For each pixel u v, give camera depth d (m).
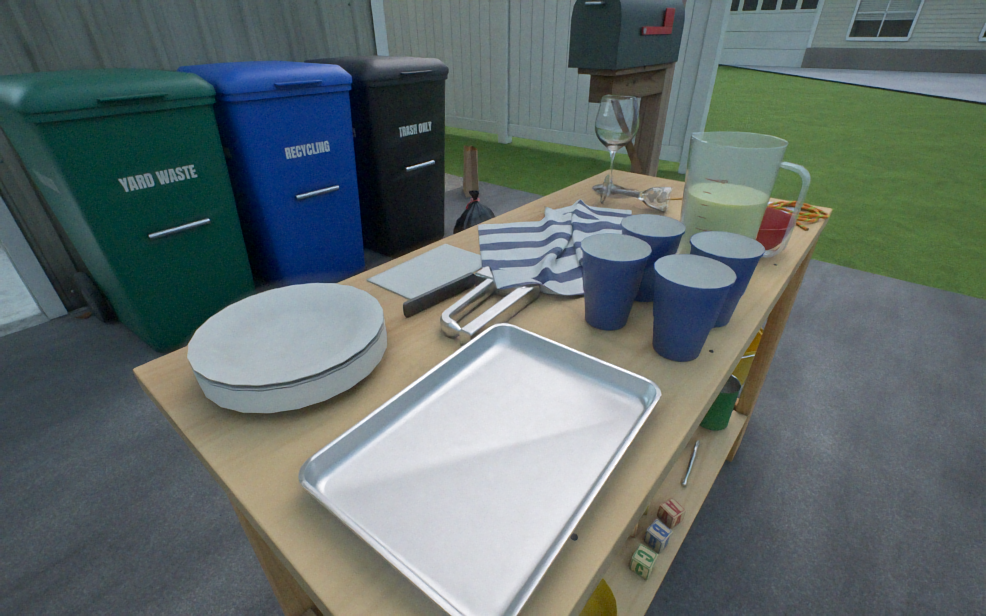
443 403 0.542
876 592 1.122
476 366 0.601
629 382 0.551
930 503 1.330
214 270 1.995
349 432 0.471
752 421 1.612
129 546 1.234
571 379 0.577
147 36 2.151
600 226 0.963
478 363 0.606
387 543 0.394
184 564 1.191
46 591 1.136
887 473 1.421
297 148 2.070
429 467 0.462
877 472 1.424
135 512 1.321
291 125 2.013
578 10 1.403
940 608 1.090
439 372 0.563
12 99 1.385
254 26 2.468
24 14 1.843
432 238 2.966
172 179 1.748
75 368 1.890
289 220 2.174
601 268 0.612
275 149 2.002
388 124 2.380
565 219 1.018
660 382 0.573
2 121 1.665
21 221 2.030
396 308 0.730
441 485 0.444
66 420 1.637
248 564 1.190
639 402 0.540
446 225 3.249
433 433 0.501
